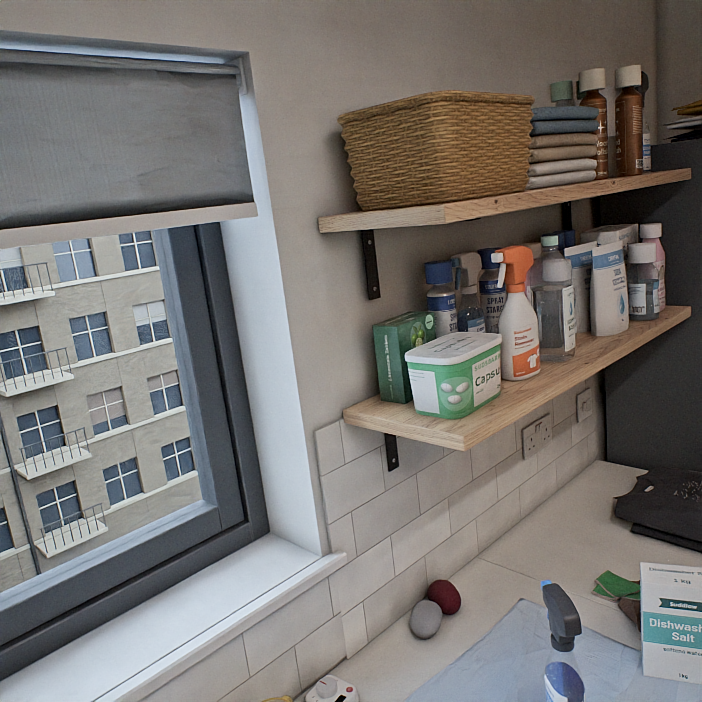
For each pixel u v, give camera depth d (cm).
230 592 112.5
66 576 104.7
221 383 122.5
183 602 111.3
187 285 115.1
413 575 139.2
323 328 116.1
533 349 124.3
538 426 170.4
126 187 90.0
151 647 100.5
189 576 118.9
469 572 150.4
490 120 103.7
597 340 146.3
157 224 93.2
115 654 99.8
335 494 120.3
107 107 87.1
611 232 158.0
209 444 121.0
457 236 142.3
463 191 101.3
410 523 137.0
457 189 99.6
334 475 119.7
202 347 118.3
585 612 131.9
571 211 178.6
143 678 93.8
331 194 114.9
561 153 126.7
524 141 111.8
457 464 147.6
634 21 197.3
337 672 123.5
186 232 114.1
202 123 97.5
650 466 191.7
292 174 108.3
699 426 178.6
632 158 145.6
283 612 113.4
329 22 111.4
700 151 161.9
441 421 107.2
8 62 78.1
